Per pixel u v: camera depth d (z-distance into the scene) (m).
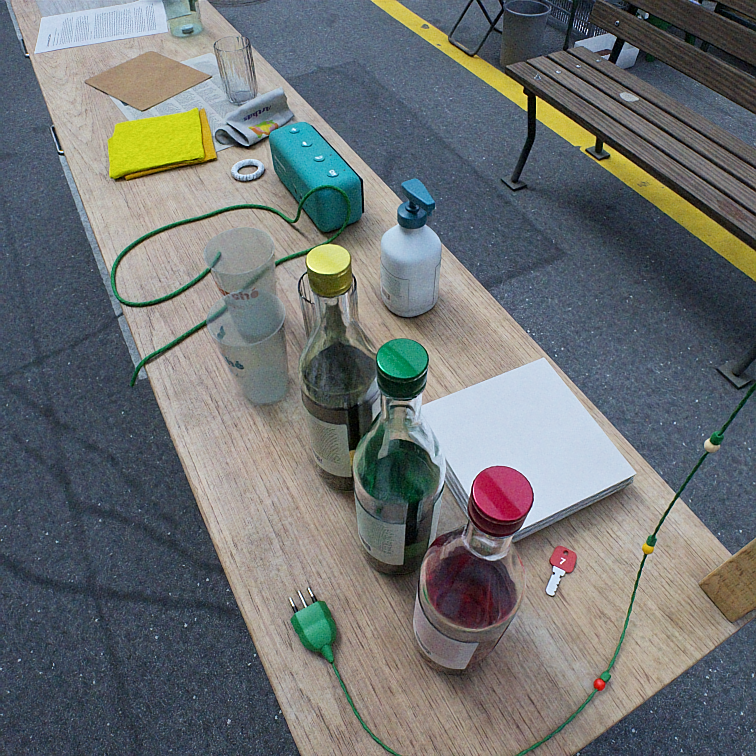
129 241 0.855
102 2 1.418
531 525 0.552
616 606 0.535
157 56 1.220
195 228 0.870
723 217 1.626
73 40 1.283
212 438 0.650
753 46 1.739
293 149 0.851
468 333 0.738
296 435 0.651
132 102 1.099
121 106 1.095
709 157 1.804
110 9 1.387
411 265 0.682
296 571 0.559
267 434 0.652
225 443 0.646
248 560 0.566
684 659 0.505
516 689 0.494
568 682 0.497
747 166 1.772
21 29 1.338
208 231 0.866
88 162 0.984
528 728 0.476
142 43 1.266
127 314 0.766
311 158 0.836
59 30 1.321
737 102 1.825
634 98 2.023
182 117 1.047
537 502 0.563
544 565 0.559
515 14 2.829
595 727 0.475
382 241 0.699
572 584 0.548
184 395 0.686
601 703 0.486
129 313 0.767
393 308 0.749
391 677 0.502
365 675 0.503
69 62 1.220
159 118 1.052
